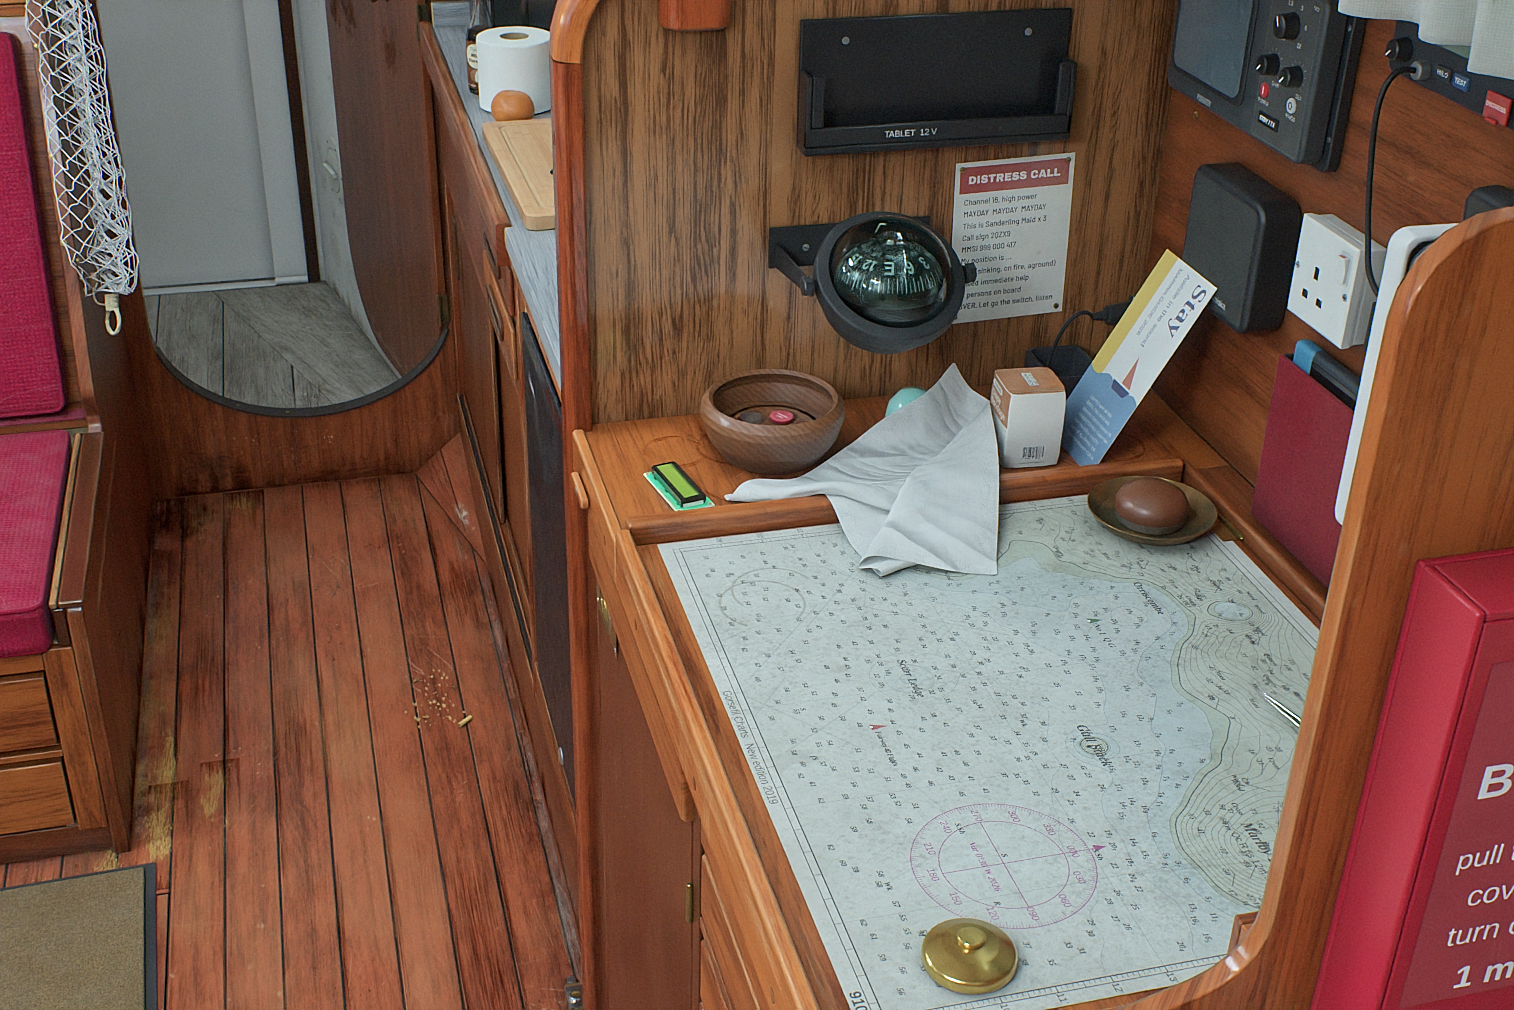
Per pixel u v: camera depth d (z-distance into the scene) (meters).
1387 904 0.901
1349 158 1.450
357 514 3.406
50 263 2.754
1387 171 1.402
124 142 4.160
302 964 2.357
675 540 1.551
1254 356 1.631
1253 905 1.155
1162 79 1.723
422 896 2.477
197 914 2.435
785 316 1.741
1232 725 1.327
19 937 2.373
